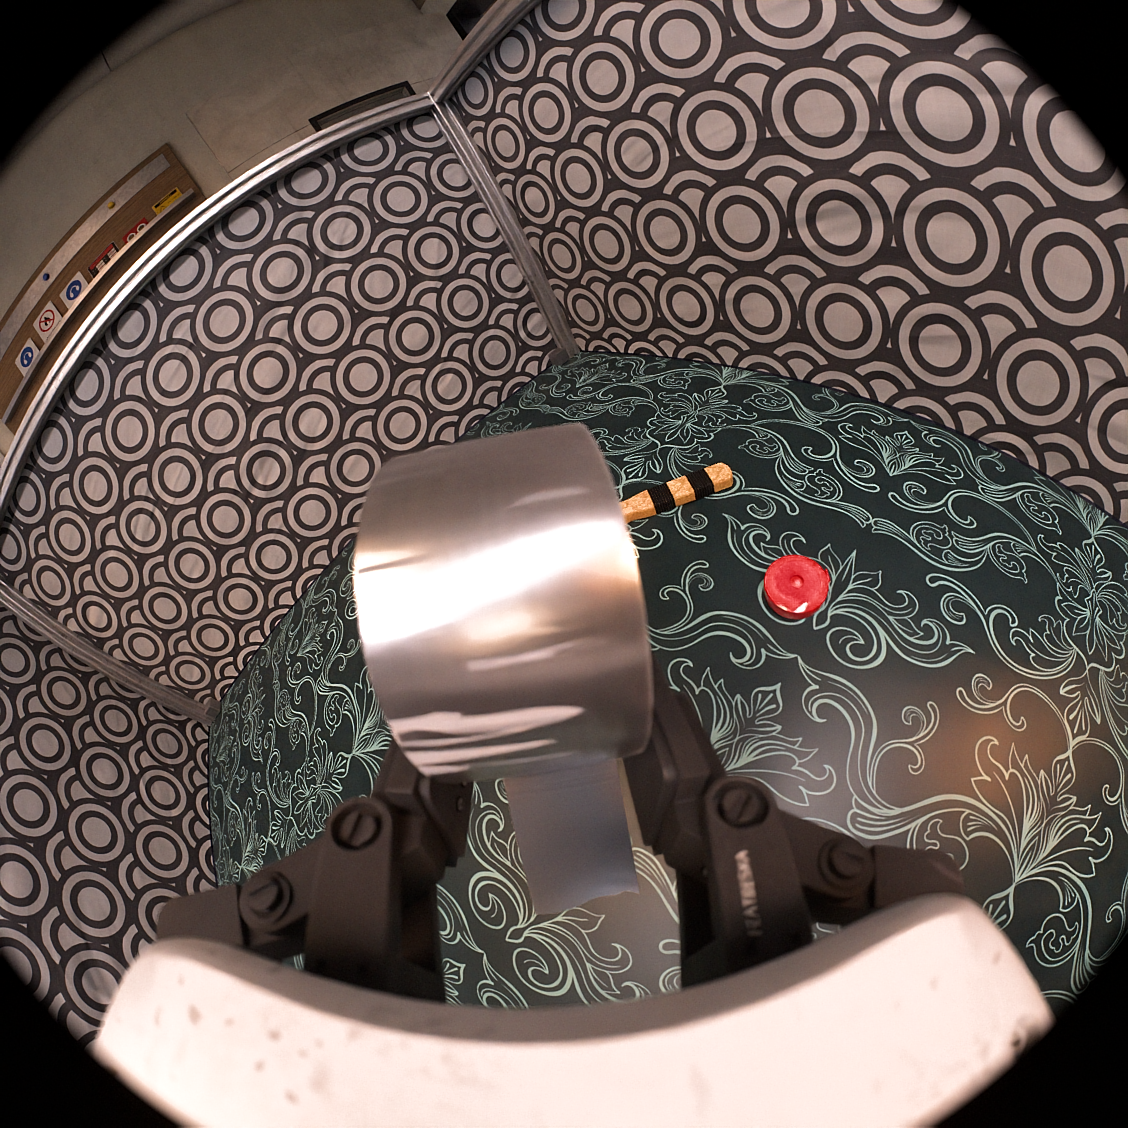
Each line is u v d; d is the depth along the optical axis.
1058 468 0.130
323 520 0.547
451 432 0.626
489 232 0.469
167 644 0.415
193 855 0.261
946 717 0.137
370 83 0.406
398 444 0.575
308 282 0.358
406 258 0.423
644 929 0.149
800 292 0.276
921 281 0.163
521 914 0.179
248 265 0.289
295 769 0.338
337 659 0.421
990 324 0.130
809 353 0.327
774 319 0.329
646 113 0.197
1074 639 0.089
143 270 0.176
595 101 0.207
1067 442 0.110
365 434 0.531
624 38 0.117
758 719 0.204
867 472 0.263
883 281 0.194
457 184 0.389
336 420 0.490
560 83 0.197
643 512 0.338
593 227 0.391
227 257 0.262
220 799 0.360
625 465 0.404
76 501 0.236
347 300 0.408
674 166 0.242
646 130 0.217
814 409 0.333
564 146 0.287
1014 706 0.108
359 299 0.418
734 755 0.198
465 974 0.154
